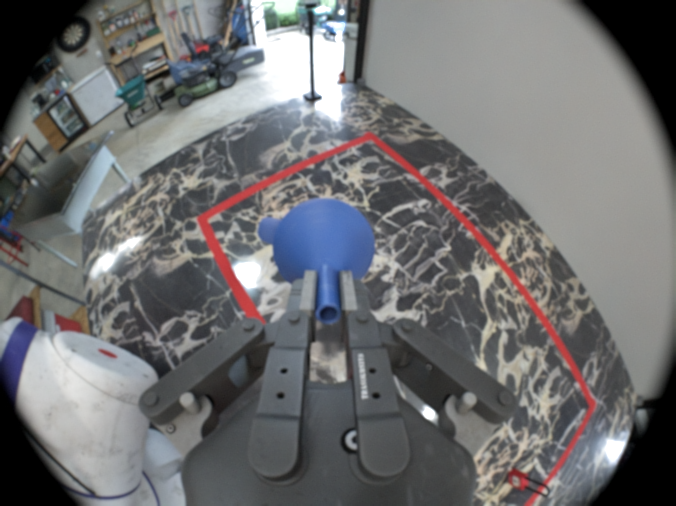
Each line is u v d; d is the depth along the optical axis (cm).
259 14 267.8
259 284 49.3
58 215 67.4
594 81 22.8
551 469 28.4
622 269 35.8
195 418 5.8
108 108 240.6
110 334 41.5
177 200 58.9
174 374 6.5
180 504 21.2
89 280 46.9
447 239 55.6
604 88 21.6
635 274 31.7
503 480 29.8
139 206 58.1
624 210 30.7
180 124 210.3
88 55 164.1
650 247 25.5
